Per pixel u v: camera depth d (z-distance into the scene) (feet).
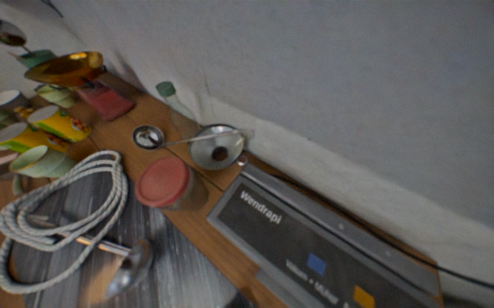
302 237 0.664
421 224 0.652
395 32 0.286
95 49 1.859
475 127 0.312
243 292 0.697
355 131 0.514
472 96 0.283
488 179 0.367
